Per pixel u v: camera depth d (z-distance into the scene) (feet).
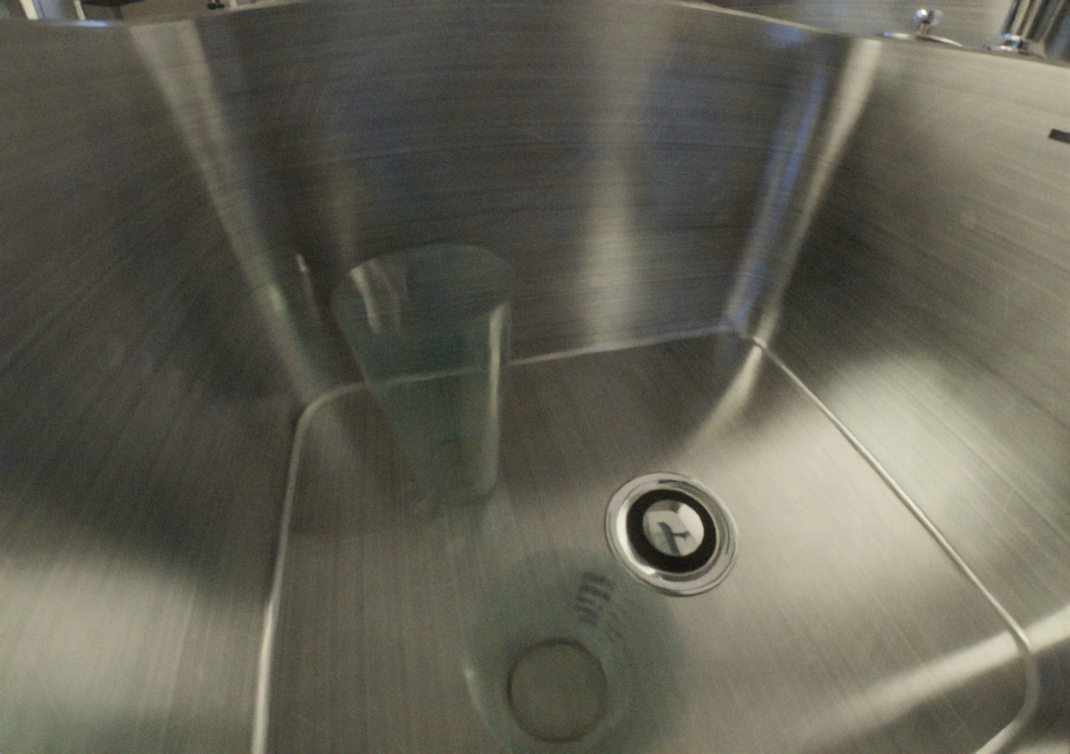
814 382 1.124
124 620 0.369
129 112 0.488
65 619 0.297
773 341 1.272
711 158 0.979
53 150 0.354
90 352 0.402
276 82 0.663
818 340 1.092
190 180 0.645
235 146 0.698
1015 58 0.503
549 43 0.741
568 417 1.078
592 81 0.807
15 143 0.303
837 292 1.005
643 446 1.005
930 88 0.661
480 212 0.942
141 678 0.364
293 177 0.783
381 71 0.704
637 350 1.291
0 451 0.272
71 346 0.374
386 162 0.818
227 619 0.557
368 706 0.580
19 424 0.296
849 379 1.002
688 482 0.918
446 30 0.686
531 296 1.122
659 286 1.203
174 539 0.491
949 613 0.645
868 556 0.757
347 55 0.670
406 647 0.657
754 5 1.307
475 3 0.666
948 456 0.750
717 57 0.817
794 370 1.197
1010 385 0.618
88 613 0.326
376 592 0.730
